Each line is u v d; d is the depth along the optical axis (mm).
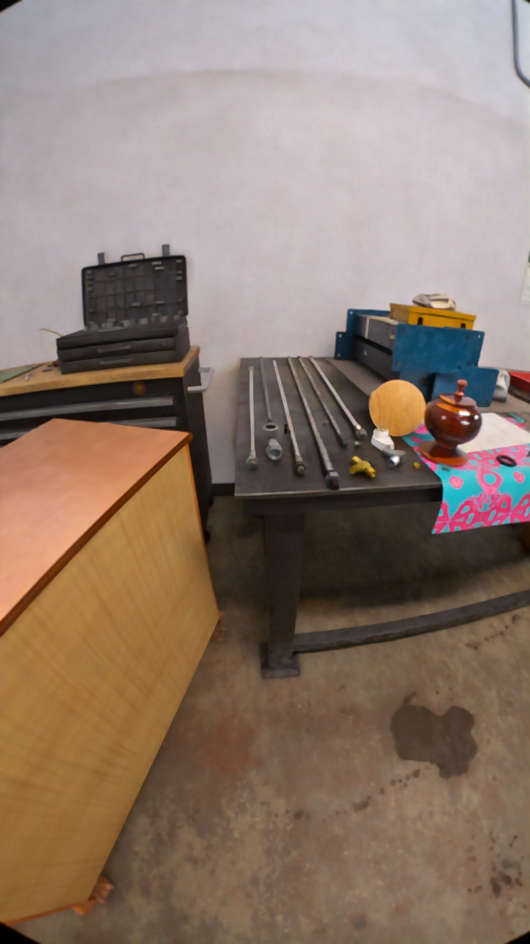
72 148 920
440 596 1326
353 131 1004
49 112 797
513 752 703
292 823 620
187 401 1193
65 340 1037
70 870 303
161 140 972
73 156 942
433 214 1221
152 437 683
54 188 1005
